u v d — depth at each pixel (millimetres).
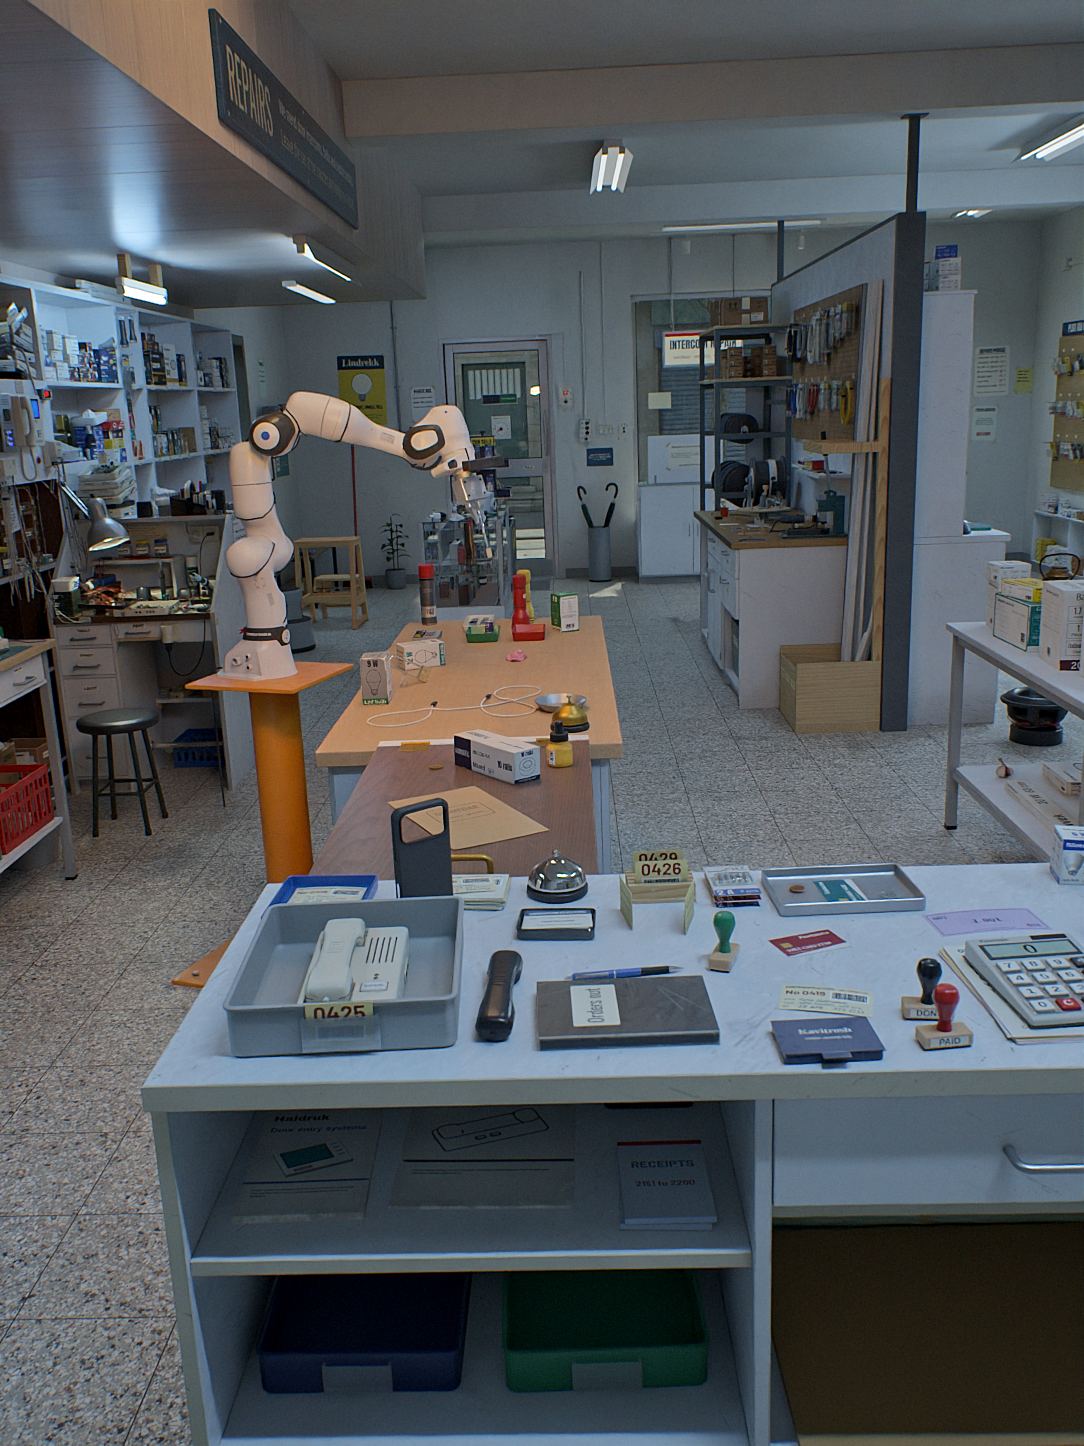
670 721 6258
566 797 2197
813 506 7371
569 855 1916
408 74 5135
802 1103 1261
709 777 5314
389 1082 1256
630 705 6618
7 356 5011
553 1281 1663
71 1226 2525
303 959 1536
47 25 2268
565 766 2381
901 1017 1342
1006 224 10629
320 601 9374
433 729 2778
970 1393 1466
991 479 11158
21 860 4525
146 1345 2193
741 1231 1351
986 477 11155
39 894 4305
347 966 1384
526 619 3946
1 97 2755
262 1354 1478
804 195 8038
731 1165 1467
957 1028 1280
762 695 6421
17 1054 3220
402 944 1483
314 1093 1262
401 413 11152
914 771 5282
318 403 3281
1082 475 9891
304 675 3471
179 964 3709
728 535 6557
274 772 3509
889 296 5521
